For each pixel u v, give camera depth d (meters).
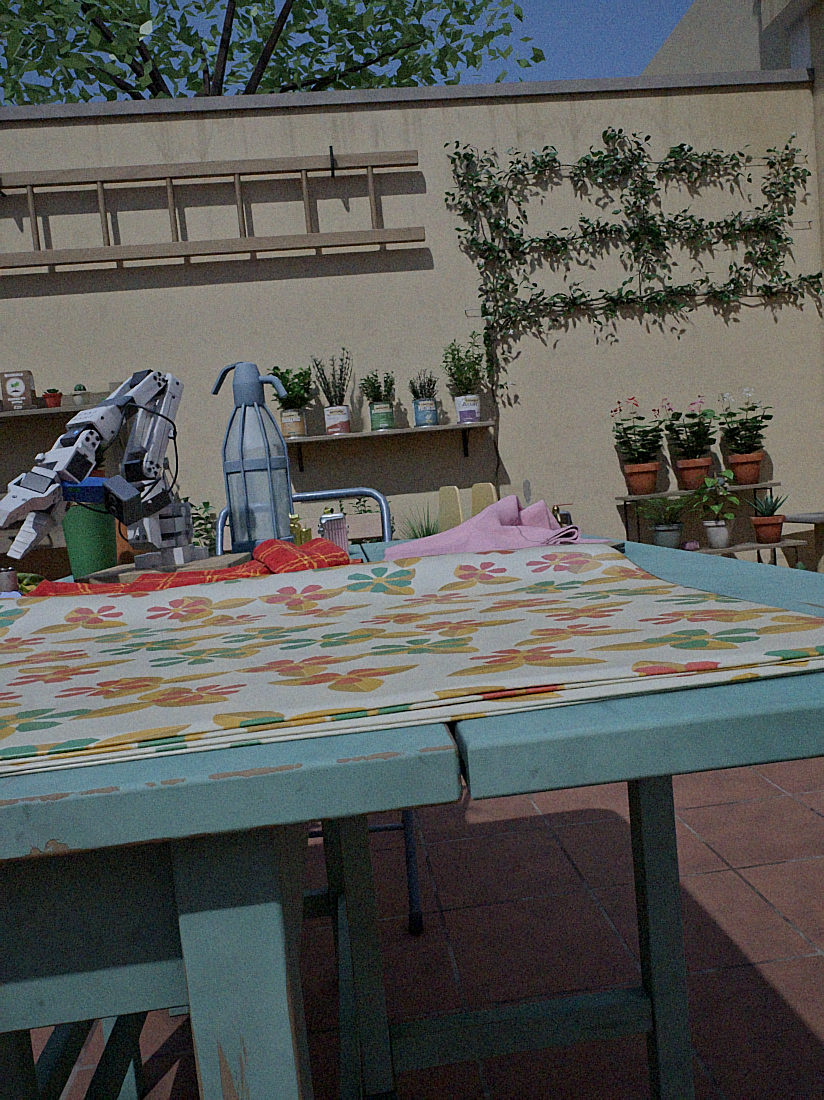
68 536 1.107
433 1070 1.149
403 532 3.439
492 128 3.363
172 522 1.050
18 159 3.188
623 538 3.537
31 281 3.223
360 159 3.251
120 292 3.260
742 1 3.952
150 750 0.298
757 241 3.507
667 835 0.881
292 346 3.341
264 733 0.305
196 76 5.955
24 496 0.865
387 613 0.564
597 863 1.706
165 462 3.305
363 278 3.351
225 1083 0.312
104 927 0.323
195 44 5.887
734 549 3.229
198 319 3.297
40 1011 0.323
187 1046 1.250
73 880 0.321
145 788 0.272
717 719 0.290
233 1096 0.313
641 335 3.484
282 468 1.235
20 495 0.865
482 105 3.353
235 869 0.307
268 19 6.045
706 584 0.592
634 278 3.465
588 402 3.481
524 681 0.329
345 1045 0.969
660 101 3.425
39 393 3.255
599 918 1.498
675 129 3.439
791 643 0.357
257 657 0.450
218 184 3.269
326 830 1.329
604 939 1.429
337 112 3.297
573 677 0.331
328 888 1.337
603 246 3.442
